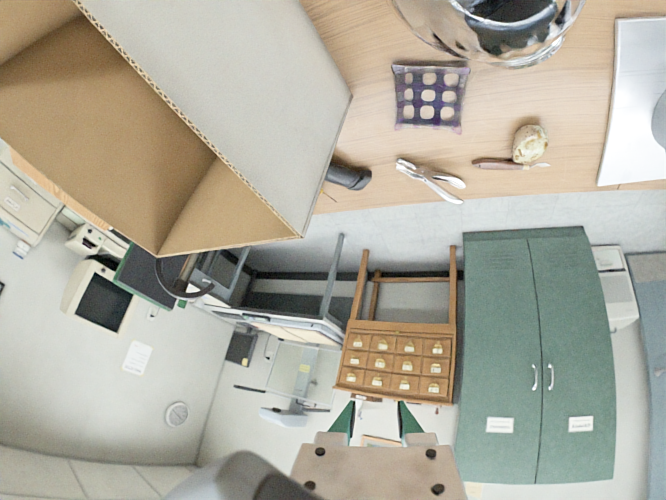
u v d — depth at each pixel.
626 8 0.127
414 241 1.997
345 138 0.422
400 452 0.118
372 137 0.409
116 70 0.297
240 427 2.187
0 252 0.947
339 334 1.987
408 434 0.137
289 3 0.226
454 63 0.275
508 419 1.032
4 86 0.152
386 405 1.858
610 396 0.828
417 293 2.287
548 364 1.083
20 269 1.075
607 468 0.640
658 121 0.193
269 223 0.256
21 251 1.028
